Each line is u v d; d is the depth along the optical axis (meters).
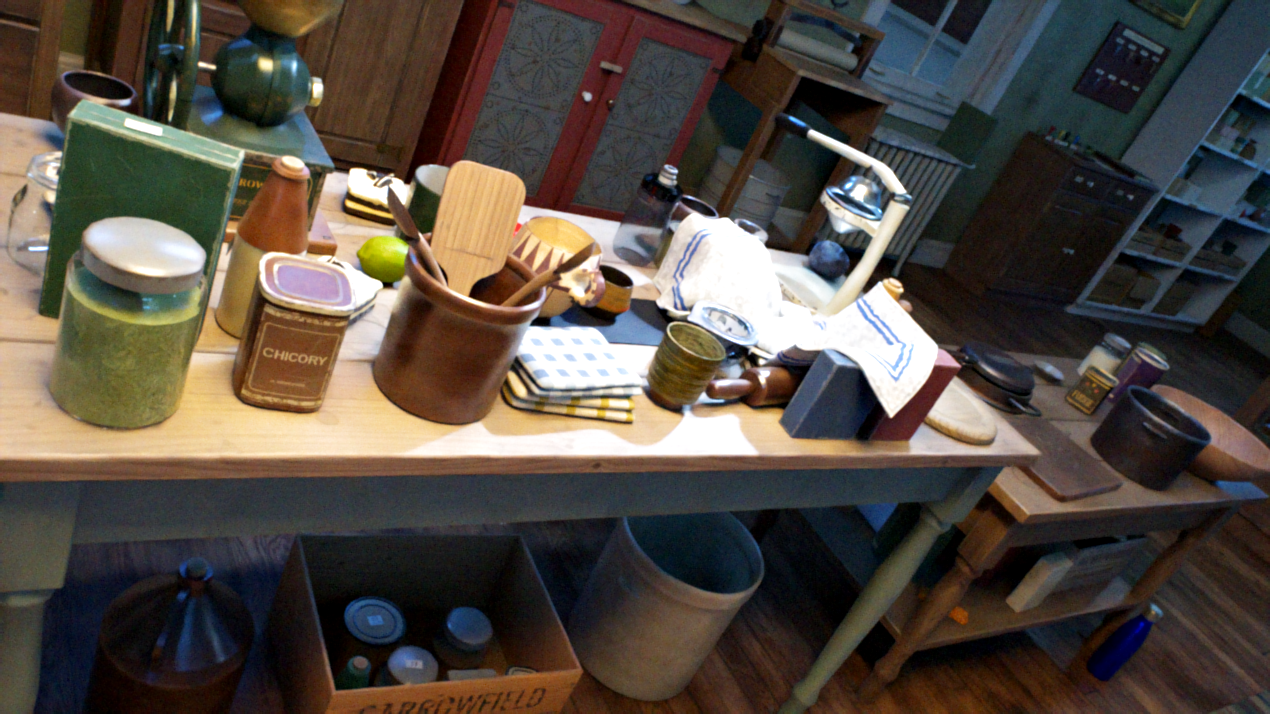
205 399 0.890
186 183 0.845
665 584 1.732
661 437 1.167
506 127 3.158
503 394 1.102
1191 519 2.453
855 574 2.184
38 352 0.851
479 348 0.961
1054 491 1.903
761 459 1.238
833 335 1.548
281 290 0.863
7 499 0.795
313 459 0.889
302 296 0.868
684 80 3.370
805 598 2.381
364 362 1.043
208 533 0.951
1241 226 6.665
